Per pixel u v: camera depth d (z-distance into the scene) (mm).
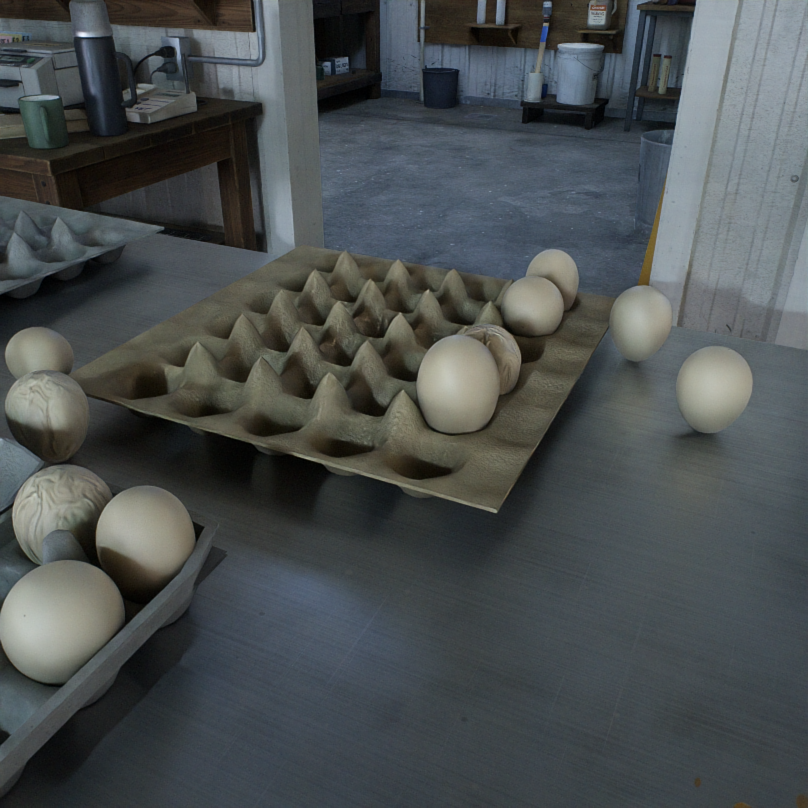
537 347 556
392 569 390
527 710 319
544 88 5778
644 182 3414
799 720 315
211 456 474
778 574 389
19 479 405
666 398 538
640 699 324
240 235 2193
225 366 529
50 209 824
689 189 1754
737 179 1723
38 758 299
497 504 396
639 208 3493
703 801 285
